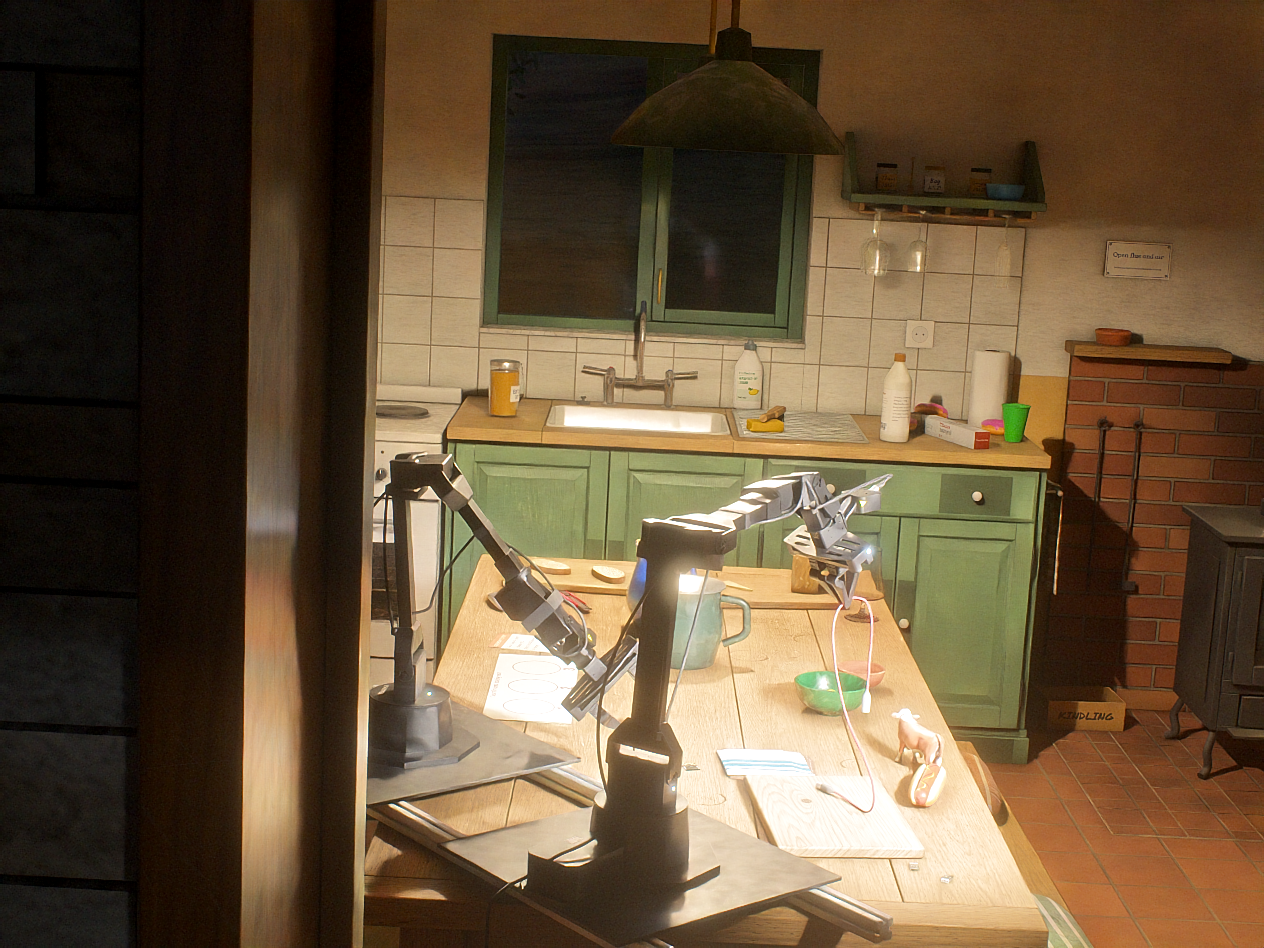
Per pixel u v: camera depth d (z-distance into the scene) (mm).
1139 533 5988
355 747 661
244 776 524
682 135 2635
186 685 516
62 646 527
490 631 3765
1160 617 6037
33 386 513
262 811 554
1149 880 4682
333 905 671
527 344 5923
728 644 3601
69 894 536
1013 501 5374
